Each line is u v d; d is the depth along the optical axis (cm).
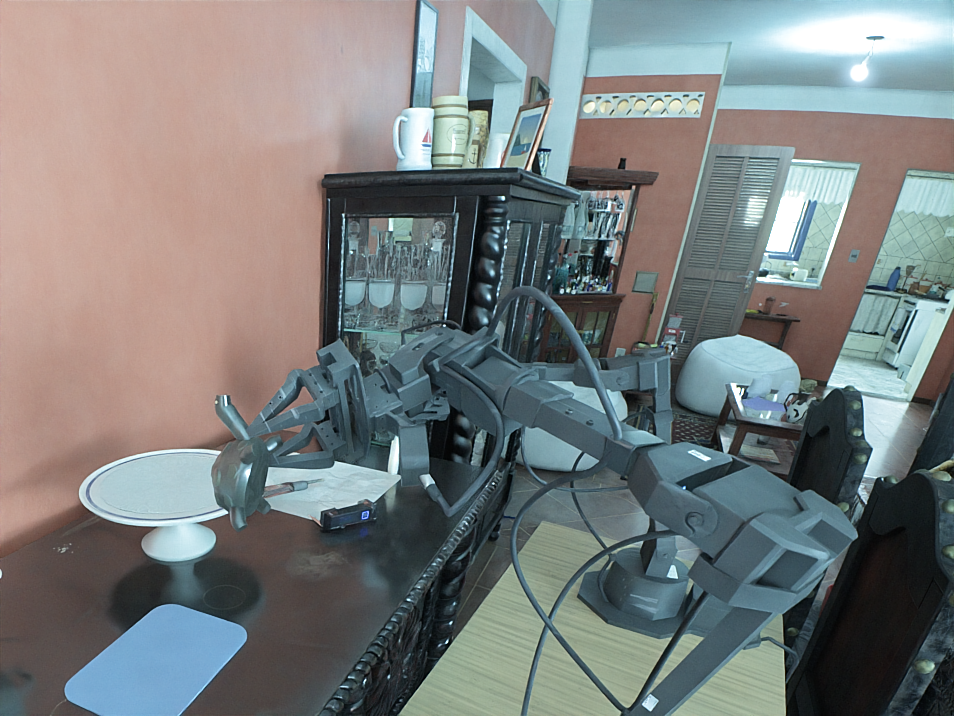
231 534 100.3
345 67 148.9
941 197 436.6
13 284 90.7
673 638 49.2
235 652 73.3
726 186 456.5
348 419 57.1
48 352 100.2
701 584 36.3
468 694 83.3
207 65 109.4
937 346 484.4
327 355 51.7
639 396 514.2
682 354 537.2
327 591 84.6
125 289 110.3
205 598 84.0
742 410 329.1
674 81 396.6
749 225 459.2
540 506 322.0
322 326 179.5
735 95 486.8
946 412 161.2
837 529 33.6
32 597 85.6
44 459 106.3
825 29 314.7
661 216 444.9
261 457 57.4
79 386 108.1
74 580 89.2
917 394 510.7
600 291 476.2
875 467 367.7
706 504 34.7
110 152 97.8
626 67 408.5
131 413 121.6
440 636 142.6
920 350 532.7
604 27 365.5
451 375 52.6
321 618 79.1
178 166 111.7
